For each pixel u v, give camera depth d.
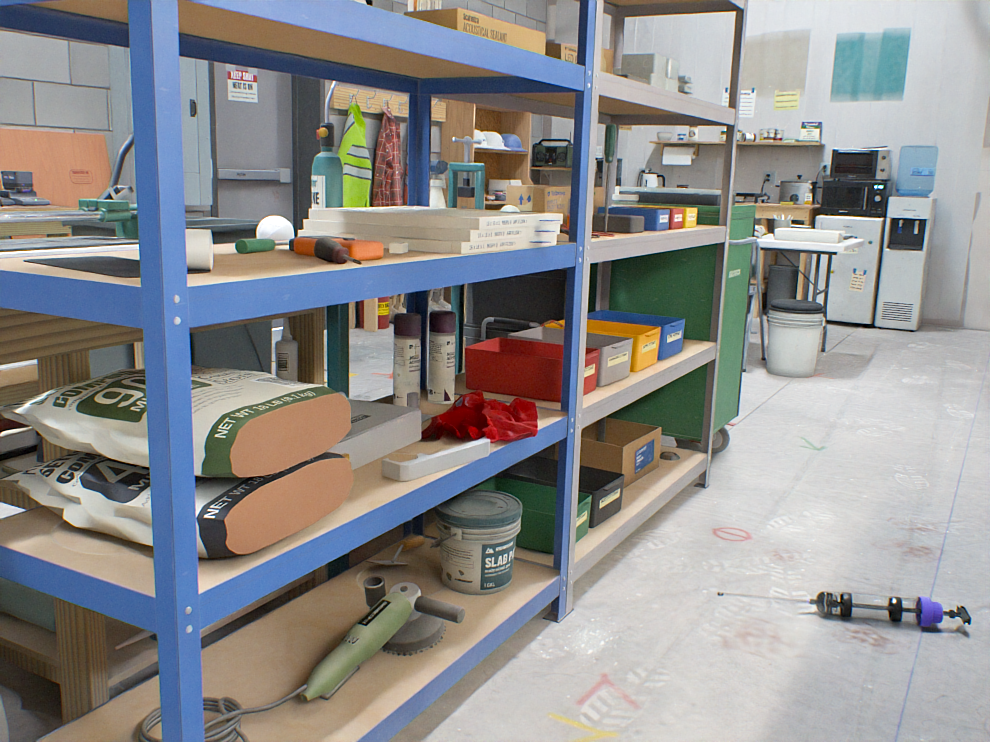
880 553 2.812
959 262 7.351
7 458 1.912
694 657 2.161
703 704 1.968
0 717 1.669
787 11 7.651
